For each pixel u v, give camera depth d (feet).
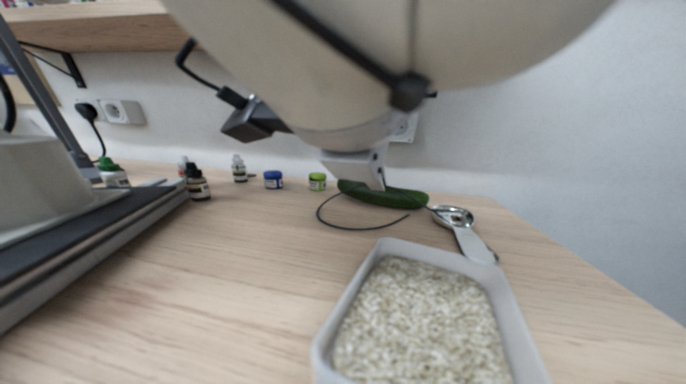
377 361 0.275
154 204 0.729
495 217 0.971
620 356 0.362
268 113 0.441
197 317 0.388
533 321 0.422
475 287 0.424
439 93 1.117
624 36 0.875
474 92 1.081
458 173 1.301
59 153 0.482
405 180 1.401
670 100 0.938
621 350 0.373
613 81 0.948
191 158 1.714
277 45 0.177
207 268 0.519
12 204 0.401
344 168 0.463
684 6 0.804
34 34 1.161
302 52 0.179
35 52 1.512
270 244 0.641
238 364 0.316
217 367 0.311
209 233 0.683
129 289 0.442
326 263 0.566
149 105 1.552
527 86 1.023
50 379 0.285
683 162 1.035
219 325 0.375
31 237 0.412
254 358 0.326
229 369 0.309
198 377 0.297
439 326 0.330
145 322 0.373
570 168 1.155
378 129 0.320
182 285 0.461
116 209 0.559
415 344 0.300
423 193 0.943
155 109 1.558
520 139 1.139
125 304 0.406
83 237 0.429
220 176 1.416
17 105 1.853
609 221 1.245
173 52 1.321
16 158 0.400
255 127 0.450
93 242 0.521
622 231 1.257
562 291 0.513
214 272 0.507
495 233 0.806
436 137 1.227
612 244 1.308
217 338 0.352
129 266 0.510
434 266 0.487
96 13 0.908
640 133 1.017
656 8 0.821
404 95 0.188
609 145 1.066
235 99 0.466
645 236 1.242
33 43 1.315
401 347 0.294
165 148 1.722
